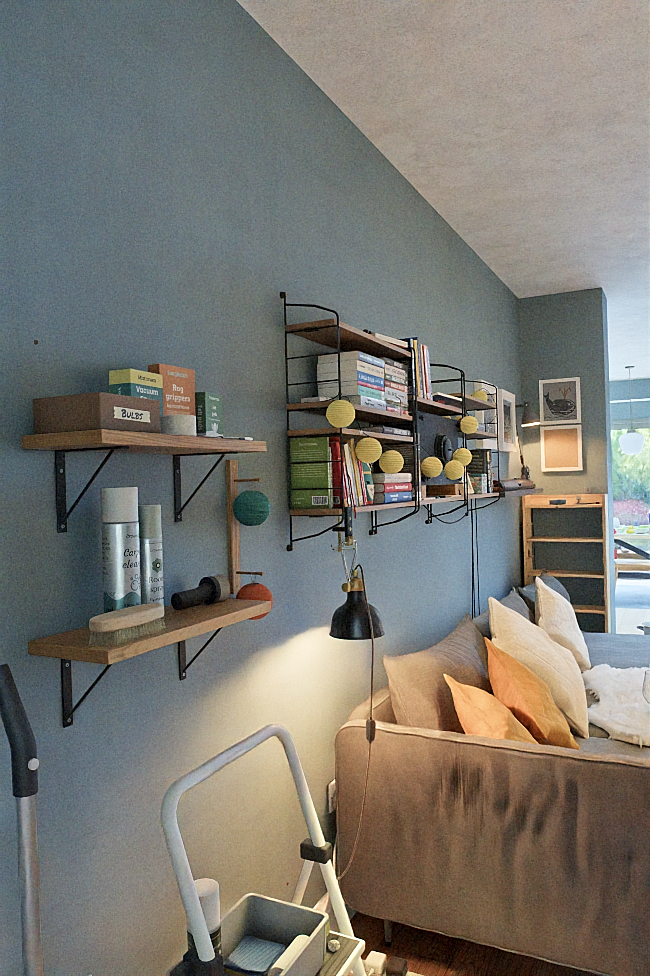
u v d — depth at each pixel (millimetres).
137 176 1424
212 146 1659
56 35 1239
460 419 3089
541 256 3911
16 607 1141
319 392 2054
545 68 2096
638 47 1997
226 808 1645
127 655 1113
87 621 1277
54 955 1185
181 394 1422
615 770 1667
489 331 4053
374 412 2073
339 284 2267
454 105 2299
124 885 1340
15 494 1145
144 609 1182
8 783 1117
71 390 1257
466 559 3506
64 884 1211
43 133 1211
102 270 1331
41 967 1025
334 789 2129
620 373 8488
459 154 2652
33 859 1019
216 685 1623
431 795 1876
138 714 1389
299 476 1917
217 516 1643
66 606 1234
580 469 4627
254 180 1823
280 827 1859
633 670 3295
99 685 1299
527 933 1760
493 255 3875
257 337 1818
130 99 1409
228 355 1699
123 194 1386
